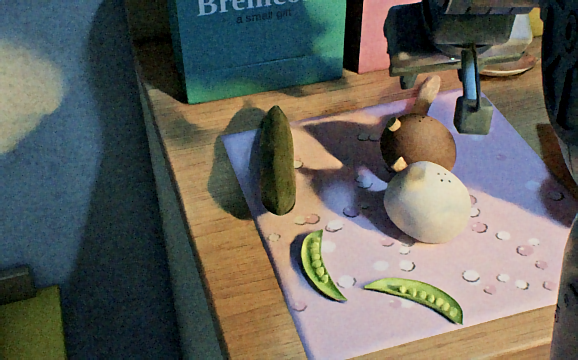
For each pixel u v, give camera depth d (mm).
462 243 689
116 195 1099
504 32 566
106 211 1113
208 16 778
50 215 1086
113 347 1316
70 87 963
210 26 786
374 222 707
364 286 643
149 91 861
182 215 739
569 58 192
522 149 786
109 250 1165
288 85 863
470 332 618
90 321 1255
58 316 1126
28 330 1108
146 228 1159
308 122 819
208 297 650
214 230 700
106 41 937
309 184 746
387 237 693
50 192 1059
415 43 620
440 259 674
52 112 978
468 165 768
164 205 983
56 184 1054
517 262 672
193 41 790
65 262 1153
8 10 877
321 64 858
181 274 936
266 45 821
